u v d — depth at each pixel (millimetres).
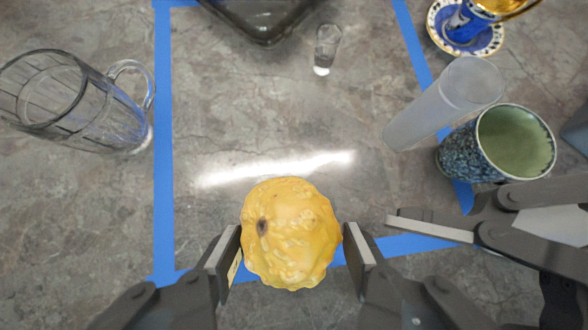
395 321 61
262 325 265
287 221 100
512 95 365
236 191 305
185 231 289
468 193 318
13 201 289
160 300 81
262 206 108
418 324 78
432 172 324
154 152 313
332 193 310
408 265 290
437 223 106
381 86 358
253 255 108
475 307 69
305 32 379
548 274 96
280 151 322
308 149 325
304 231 99
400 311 69
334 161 322
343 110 344
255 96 343
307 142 328
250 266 110
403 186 317
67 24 362
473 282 288
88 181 300
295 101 344
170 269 276
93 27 363
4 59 341
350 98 350
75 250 277
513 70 378
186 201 298
